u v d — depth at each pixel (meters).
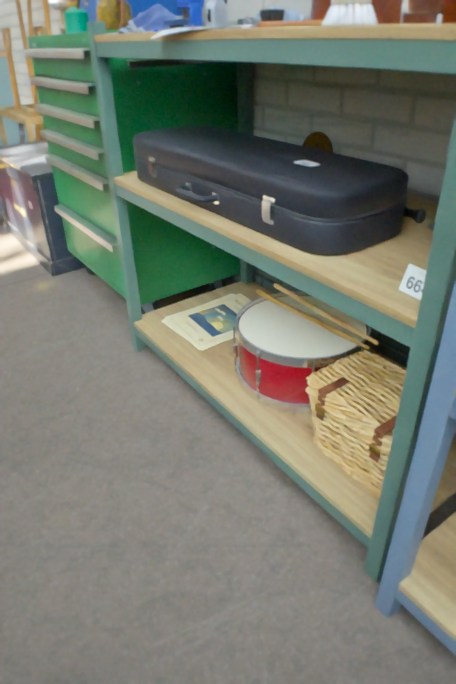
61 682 0.848
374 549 0.960
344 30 0.635
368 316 0.776
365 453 0.993
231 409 1.282
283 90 1.470
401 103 1.168
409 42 0.570
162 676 0.855
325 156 1.044
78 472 1.270
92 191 1.728
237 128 1.682
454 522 0.970
